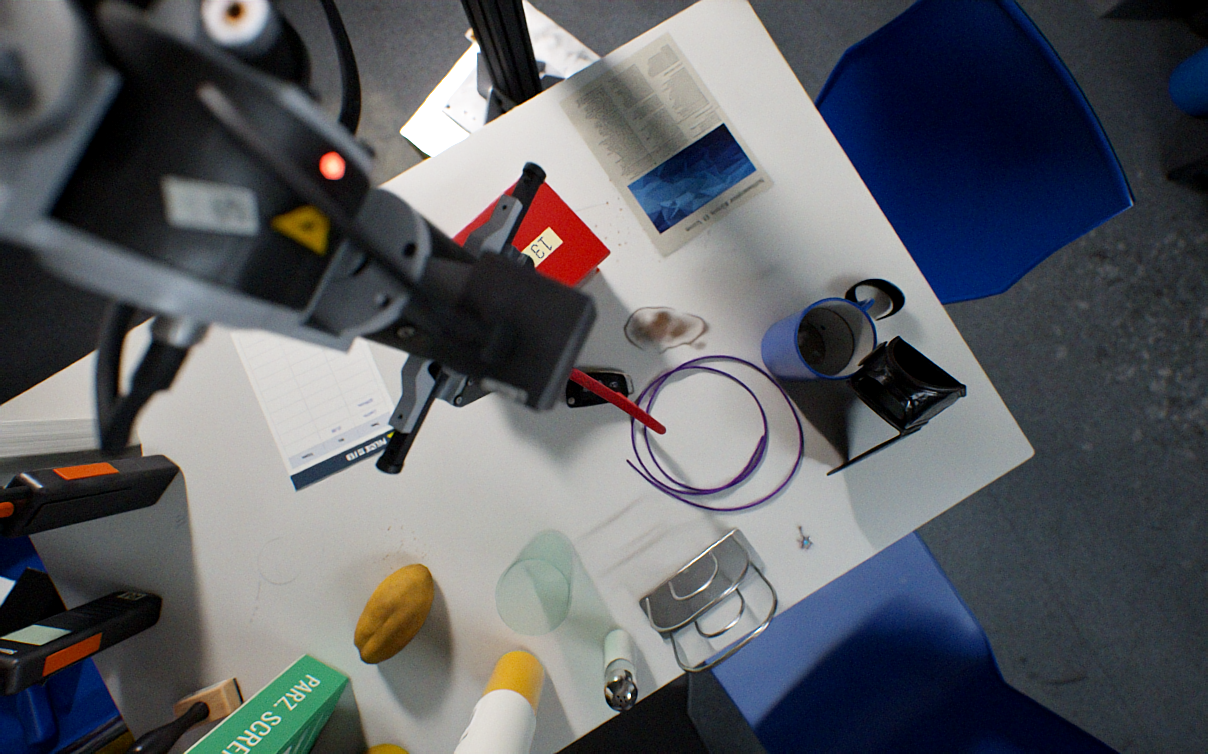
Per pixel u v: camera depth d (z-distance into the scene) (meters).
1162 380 1.213
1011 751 0.624
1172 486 1.198
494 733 0.341
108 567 0.465
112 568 0.465
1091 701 1.170
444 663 0.460
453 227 0.483
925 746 0.685
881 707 0.732
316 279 0.113
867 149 0.648
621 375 0.460
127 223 0.079
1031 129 0.473
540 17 0.774
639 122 0.487
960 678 0.712
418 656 0.460
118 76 0.077
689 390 0.473
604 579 0.464
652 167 0.485
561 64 0.770
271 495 0.468
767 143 0.487
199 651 0.460
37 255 0.085
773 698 0.726
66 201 0.076
